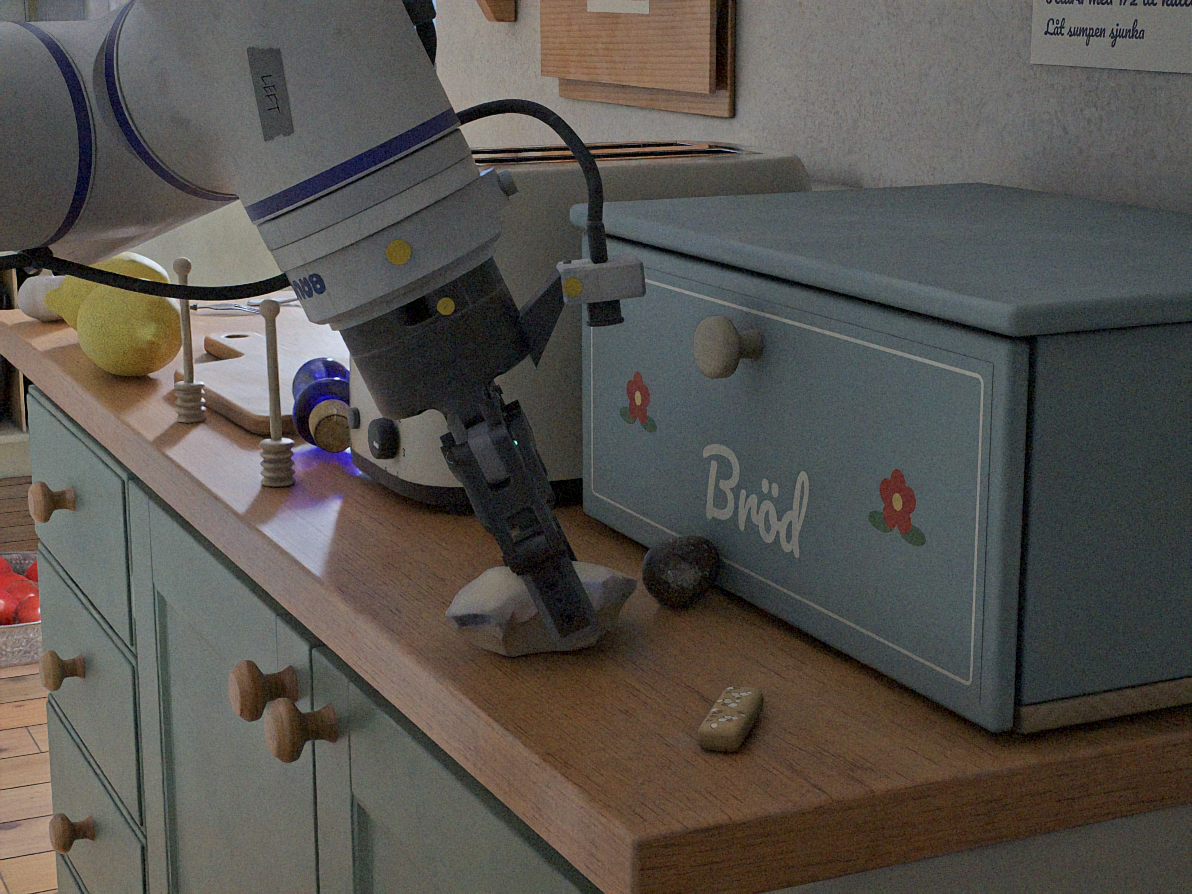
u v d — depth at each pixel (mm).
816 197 1143
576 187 1157
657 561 994
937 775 793
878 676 904
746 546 982
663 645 946
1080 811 822
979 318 791
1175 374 818
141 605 1538
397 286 878
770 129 1489
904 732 838
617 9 1640
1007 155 1242
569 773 796
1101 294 800
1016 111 1230
